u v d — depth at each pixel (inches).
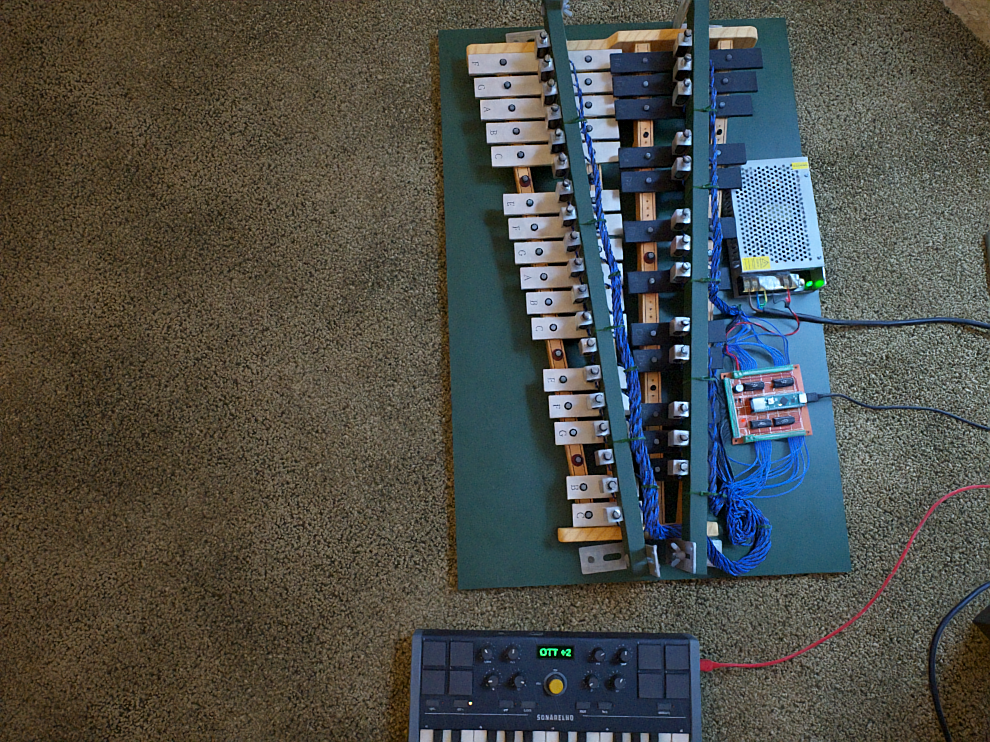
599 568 33.80
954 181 37.68
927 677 33.72
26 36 38.87
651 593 34.39
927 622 34.16
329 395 35.85
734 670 33.84
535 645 32.42
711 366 31.64
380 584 34.41
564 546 34.03
